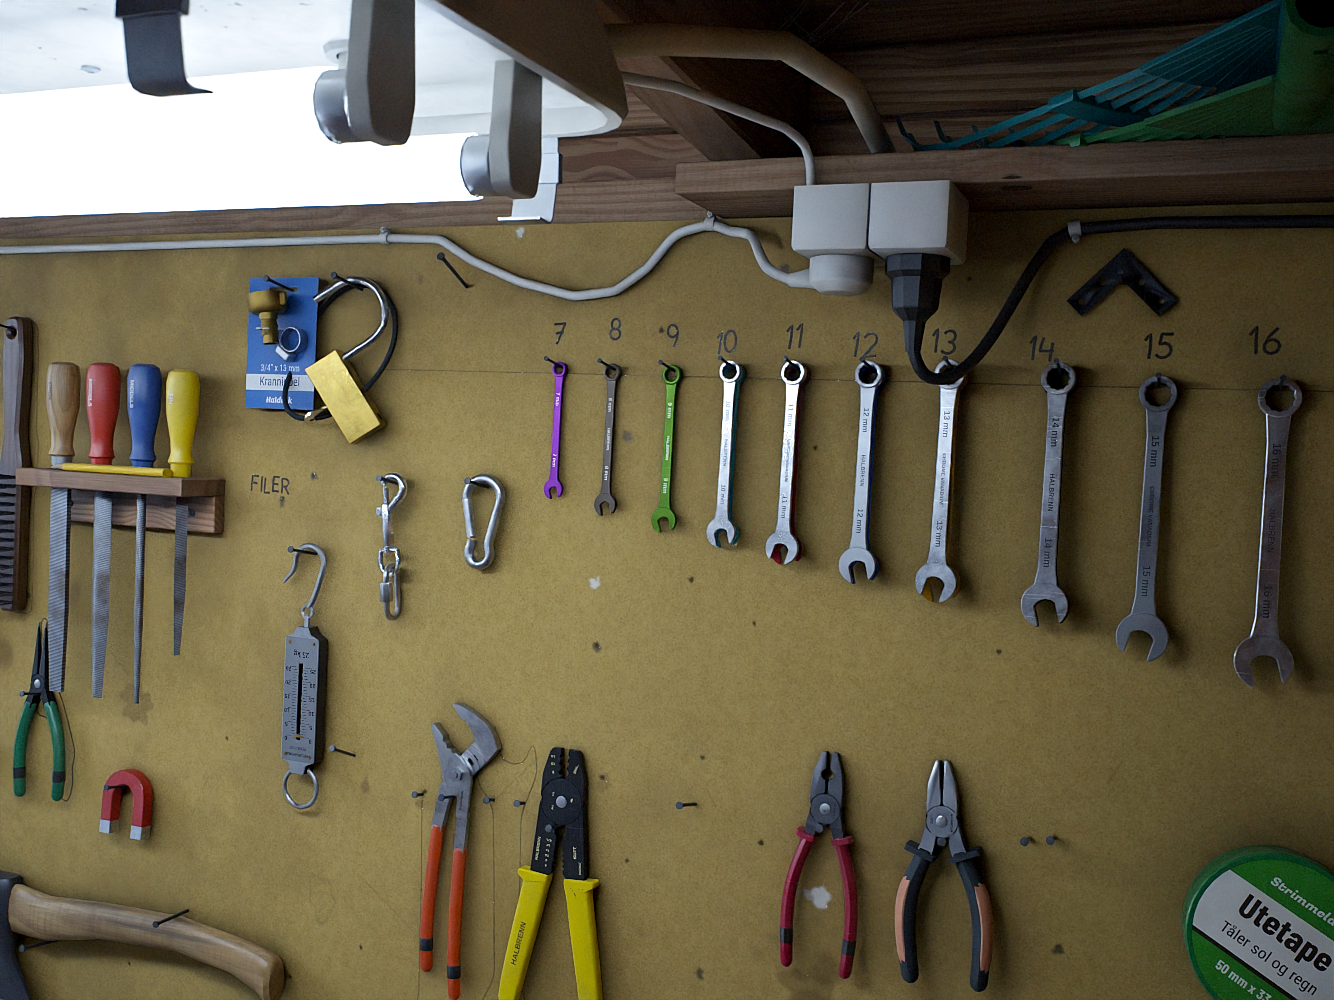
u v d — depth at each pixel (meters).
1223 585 0.841
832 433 0.940
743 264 0.963
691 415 0.983
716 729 0.981
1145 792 0.863
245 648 1.156
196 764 1.182
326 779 1.125
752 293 0.961
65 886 1.250
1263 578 0.819
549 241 1.026
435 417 1.072
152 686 1.200
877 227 0.819
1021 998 0.898
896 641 0.926
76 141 0.478
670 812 0.998
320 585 1.111
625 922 1.016
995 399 0.894
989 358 0.895
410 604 1.086
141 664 1.205
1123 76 0.714
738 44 0.670
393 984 1.103
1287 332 0.822
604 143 1.127
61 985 1.255
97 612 1.181
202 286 1.165
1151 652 0.843
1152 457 0.846
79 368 1.225
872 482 0.929
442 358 1.068
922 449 0.915
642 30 0.605
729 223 0.967
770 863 0.967
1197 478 0.845
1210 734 0.846
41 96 0.485
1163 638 0.841
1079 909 0.881
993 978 0.905
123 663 1.213
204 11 0.468
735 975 0.981
